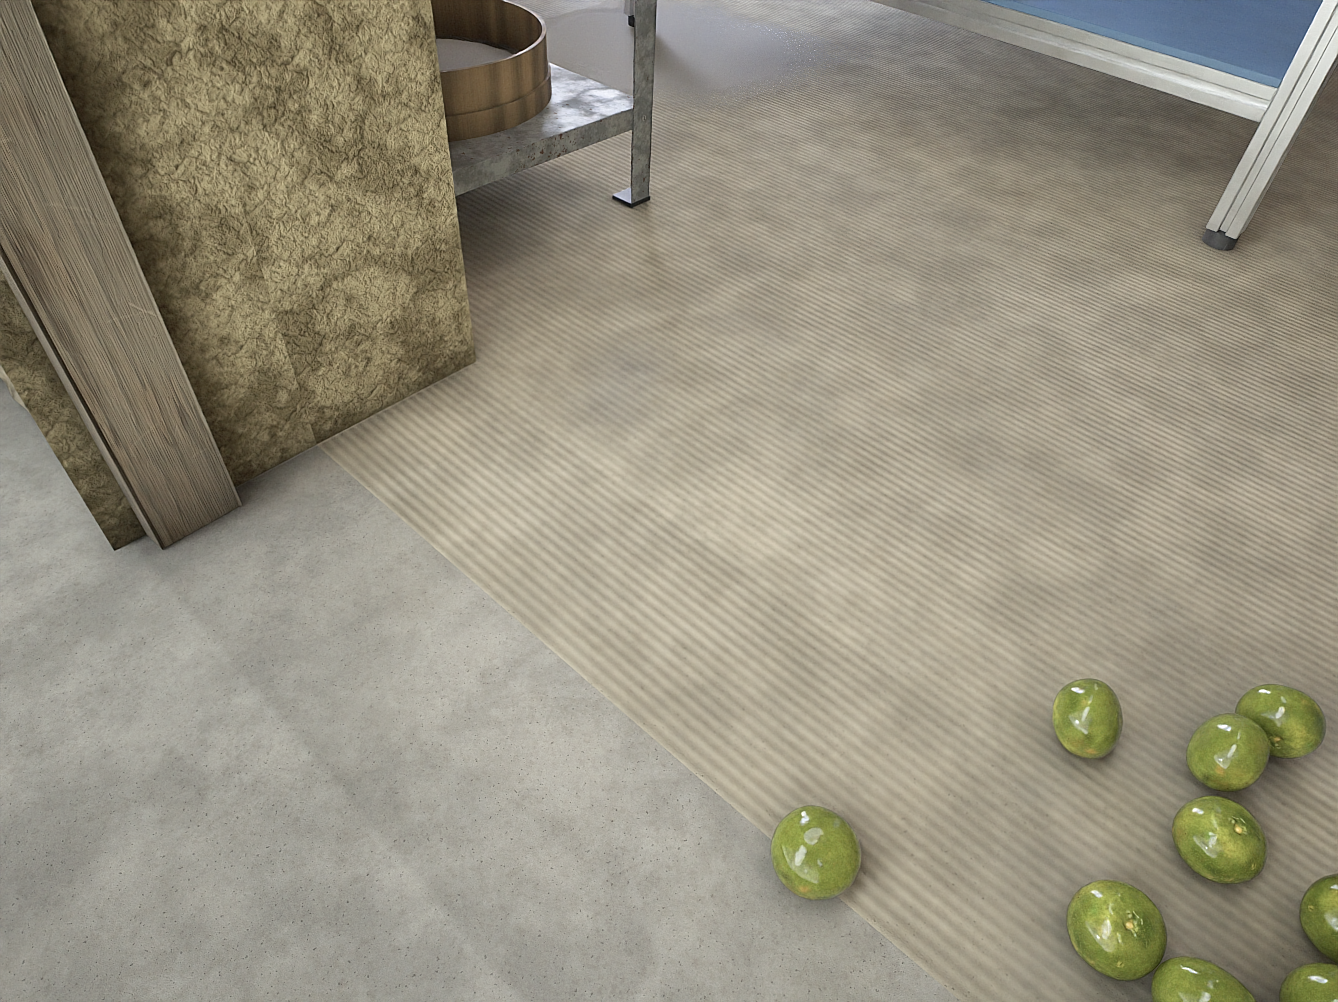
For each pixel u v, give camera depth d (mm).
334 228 731
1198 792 629
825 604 737
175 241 635
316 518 772
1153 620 743
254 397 758
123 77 553
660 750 632
